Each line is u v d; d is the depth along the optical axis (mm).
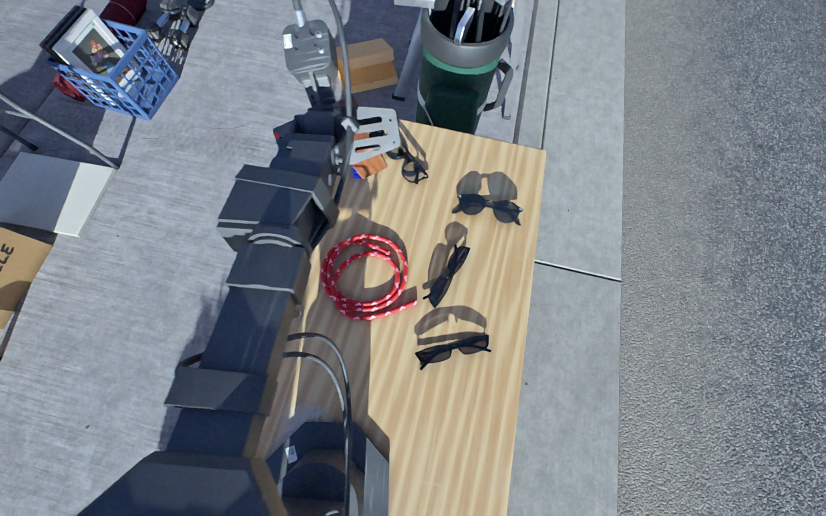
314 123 316
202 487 155
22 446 1259
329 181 287
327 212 271
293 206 242
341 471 455
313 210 275
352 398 562
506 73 1031
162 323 1424
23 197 1572
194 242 1550
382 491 511
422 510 513
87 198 1581
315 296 618
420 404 563
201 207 1609
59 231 1523
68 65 1545
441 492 522
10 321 1407
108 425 1291
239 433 173
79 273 1484
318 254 645
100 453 1260
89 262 1502
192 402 175
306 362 579
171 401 174
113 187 1629
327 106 338
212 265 1516
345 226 666
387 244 657
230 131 1760
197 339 1407
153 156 1694
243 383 184
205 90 1844
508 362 590
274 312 209
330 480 451
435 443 544
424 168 717
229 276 217
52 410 1302
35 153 1678
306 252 243
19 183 1596
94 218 1573
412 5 872
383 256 638
